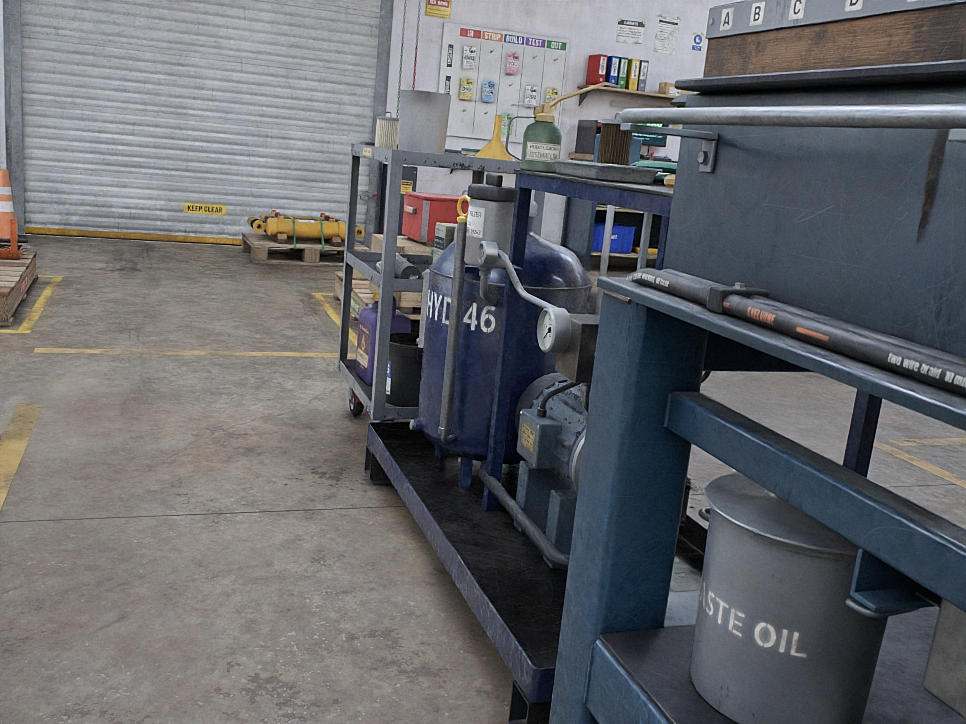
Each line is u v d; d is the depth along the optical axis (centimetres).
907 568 71.9
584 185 163.7
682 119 89.4
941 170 73.4
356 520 220.7
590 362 134.9
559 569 183.7
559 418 184.7
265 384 329.0
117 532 202.2
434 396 220.4
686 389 106.1
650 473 107.4
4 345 347.2
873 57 79.2
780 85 90.6
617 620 111.0
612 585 109.5
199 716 142.6
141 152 654.7
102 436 260.7
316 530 213.0
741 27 96.9
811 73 83.8
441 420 212.0
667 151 795.0
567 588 117.9
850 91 83.3
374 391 254.9
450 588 191.5
